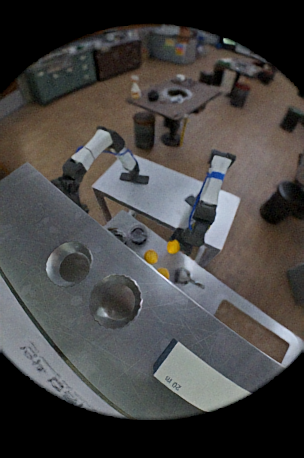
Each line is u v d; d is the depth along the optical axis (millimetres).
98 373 221
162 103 1982
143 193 1098
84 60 3367
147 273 297
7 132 2966
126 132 2854
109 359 232
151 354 236
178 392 175
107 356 234
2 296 169
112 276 270
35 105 3491
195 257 1781
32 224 342
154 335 250
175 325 257
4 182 402
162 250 919
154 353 237
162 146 2672
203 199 635
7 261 301
